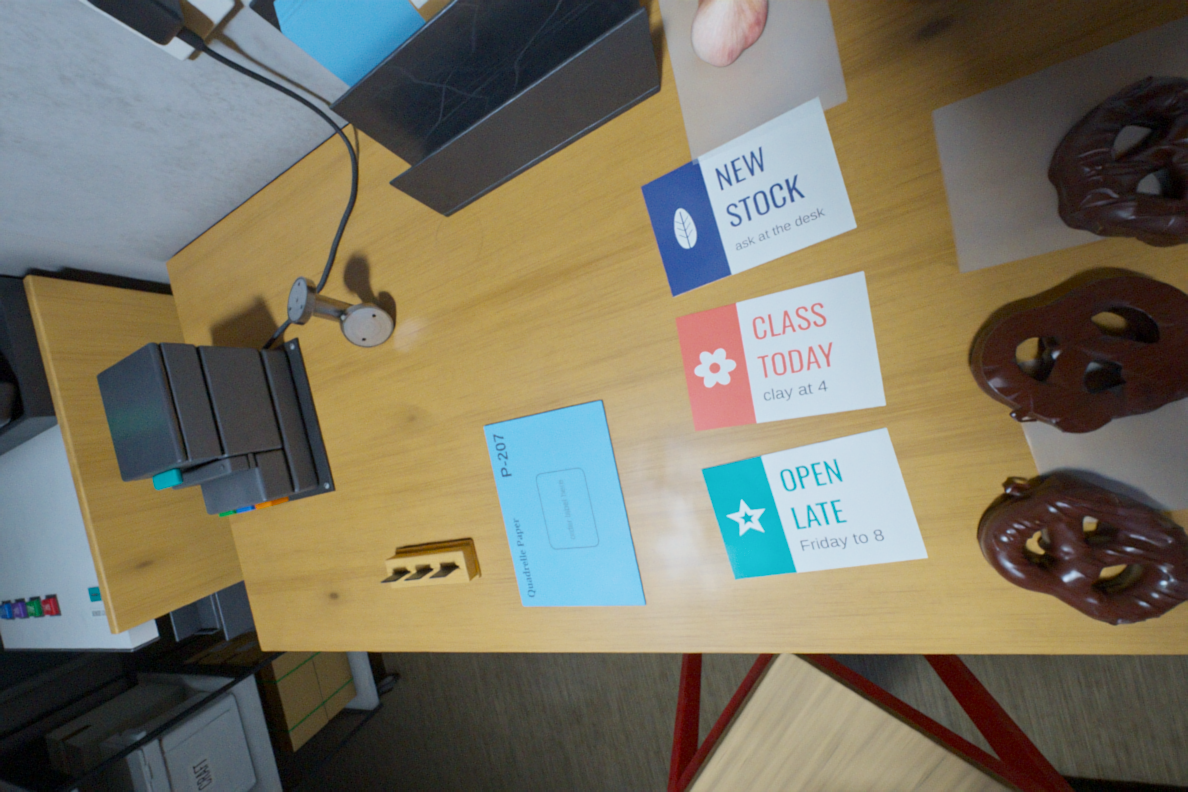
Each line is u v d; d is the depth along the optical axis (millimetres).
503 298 353
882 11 238
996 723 509
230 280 495
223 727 1224
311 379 456
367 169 397
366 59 248
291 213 444
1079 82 211
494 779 1595
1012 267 227
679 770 597
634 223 304
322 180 421
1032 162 220
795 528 281
